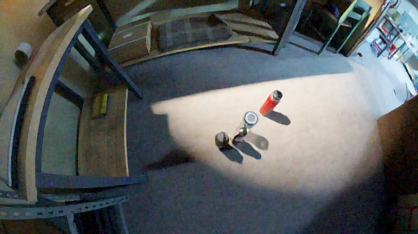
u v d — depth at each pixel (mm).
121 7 925
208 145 853
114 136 700
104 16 927
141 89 1025
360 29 795
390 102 918
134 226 639
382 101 929
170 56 1145
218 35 964
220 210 698
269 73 1051
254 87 1002
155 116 935
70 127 684
